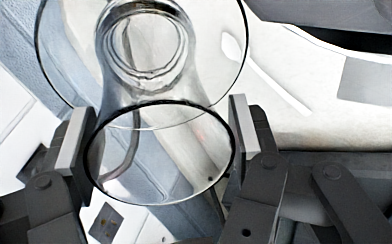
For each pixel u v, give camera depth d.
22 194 0.123
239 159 0.135
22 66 0.350
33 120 0.307
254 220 0.098
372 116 0.423
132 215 0.399
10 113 0.293
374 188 0.448
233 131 0.147
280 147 0.526
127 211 0.393
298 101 0.445
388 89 0.132
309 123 0.468
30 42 0.358
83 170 0.136
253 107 0.151
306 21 0.114
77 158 0.130
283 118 0.477
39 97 0.363
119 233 0.383
